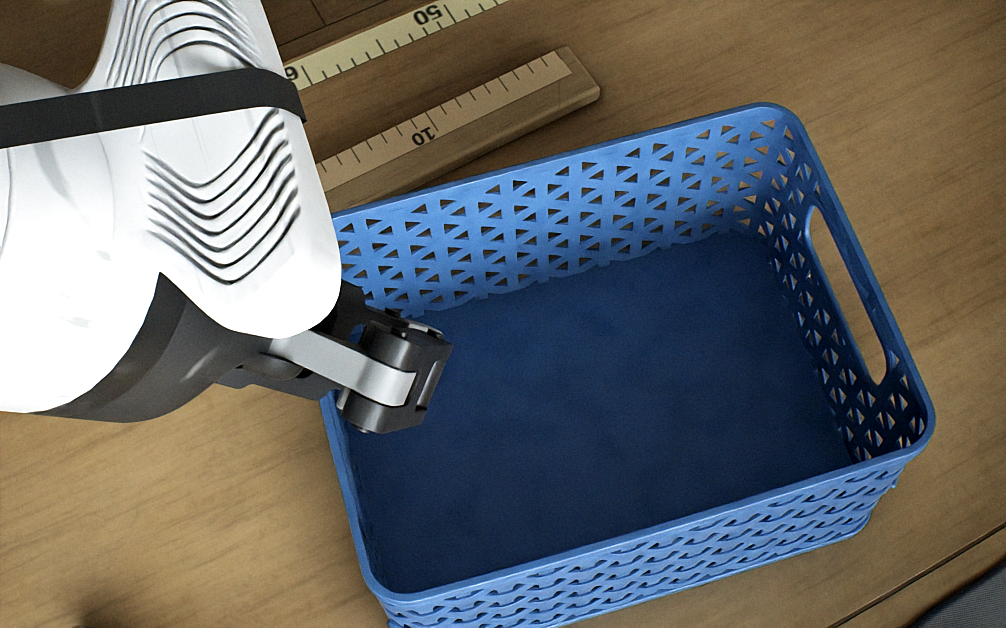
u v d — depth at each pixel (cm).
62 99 28.9
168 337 33.6
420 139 87.9
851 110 86.9
